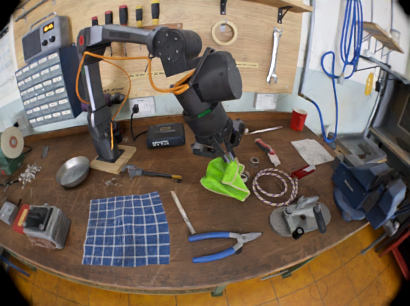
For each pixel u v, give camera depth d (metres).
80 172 0.470
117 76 0.601
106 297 0.690
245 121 0.819
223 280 0.260
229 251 0.304
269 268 0.275
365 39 0.570
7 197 0.310
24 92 0.378
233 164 0.404
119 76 0.603
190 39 0.214
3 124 0.526
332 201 0.404
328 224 0.344
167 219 0.377
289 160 0.570
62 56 0.384
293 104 0.842
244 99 0.790
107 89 0.622
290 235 0.329
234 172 0.404
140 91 0.661
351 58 0.689
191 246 0.323
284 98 0.813
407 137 0.799
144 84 0.647
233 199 0.433
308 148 0.628
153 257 0.293
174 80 0.661
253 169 0.532
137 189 0.450
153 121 0.764
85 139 0.670
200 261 0.287
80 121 0.702
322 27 0.584
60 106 0.521
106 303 0.652
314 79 0.762
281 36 0.593
